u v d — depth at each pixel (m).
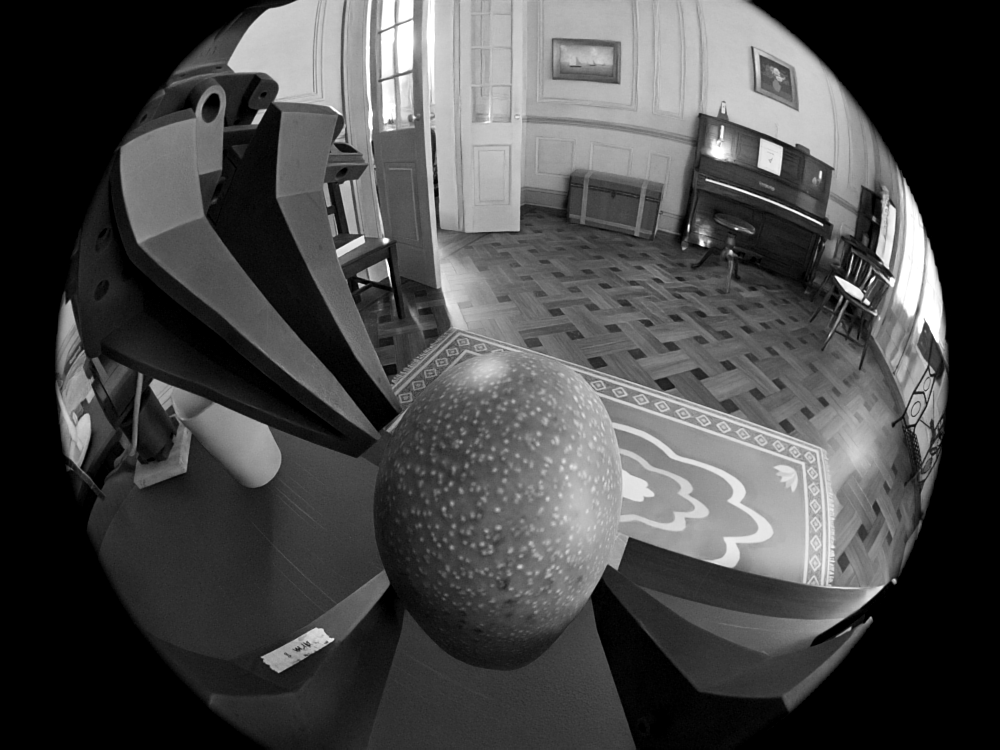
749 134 2.015
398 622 0.075
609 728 0.117
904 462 0.900
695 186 2.398
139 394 0.184
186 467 0.240
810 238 2.232
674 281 2.308
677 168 2.861
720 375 1.513
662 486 1.066
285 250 0.065
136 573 0.134
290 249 0.064
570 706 0.133
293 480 0.251
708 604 0.174
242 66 0.770
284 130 0.055
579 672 0.151
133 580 0.124
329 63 1.199
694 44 1.874
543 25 2.395
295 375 0.054
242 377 0.063
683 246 2.805
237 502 0.227
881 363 1.626
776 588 0.169
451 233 2.991
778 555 0.802
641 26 1.994
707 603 0.175
